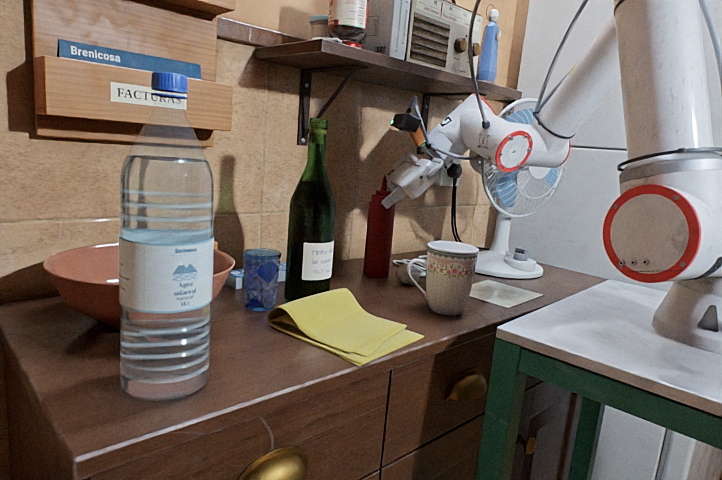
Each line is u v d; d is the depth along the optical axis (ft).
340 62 2.884
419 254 4.261
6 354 2.349
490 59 3.918
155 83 1.518
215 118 2.675
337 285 3.124
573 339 2.149
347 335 2.273
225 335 2.203
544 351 2.085
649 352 2.073
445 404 2.604
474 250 2.668
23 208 2.384
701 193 1.845
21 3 2.228
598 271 4.326
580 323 2.372
